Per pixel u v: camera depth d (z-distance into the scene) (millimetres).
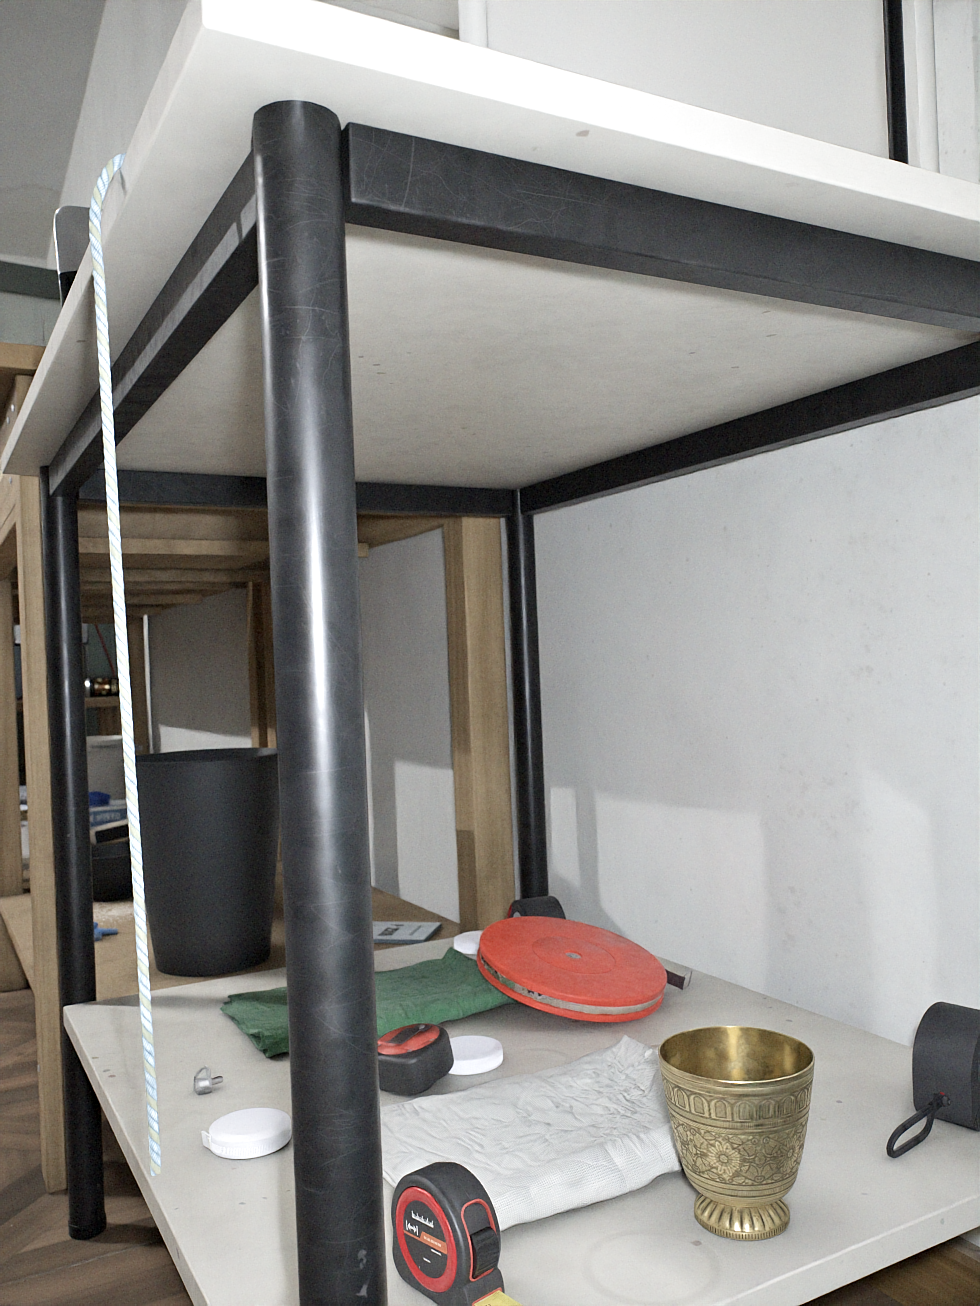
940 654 808
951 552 796
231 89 366
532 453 1028
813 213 489
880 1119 682
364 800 386
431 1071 749
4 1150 1189
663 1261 531
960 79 776
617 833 1186
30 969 1338
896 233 517
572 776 1263
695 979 991
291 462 375
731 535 1007
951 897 807
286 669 377
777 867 968
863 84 737
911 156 759
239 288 473
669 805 1103
